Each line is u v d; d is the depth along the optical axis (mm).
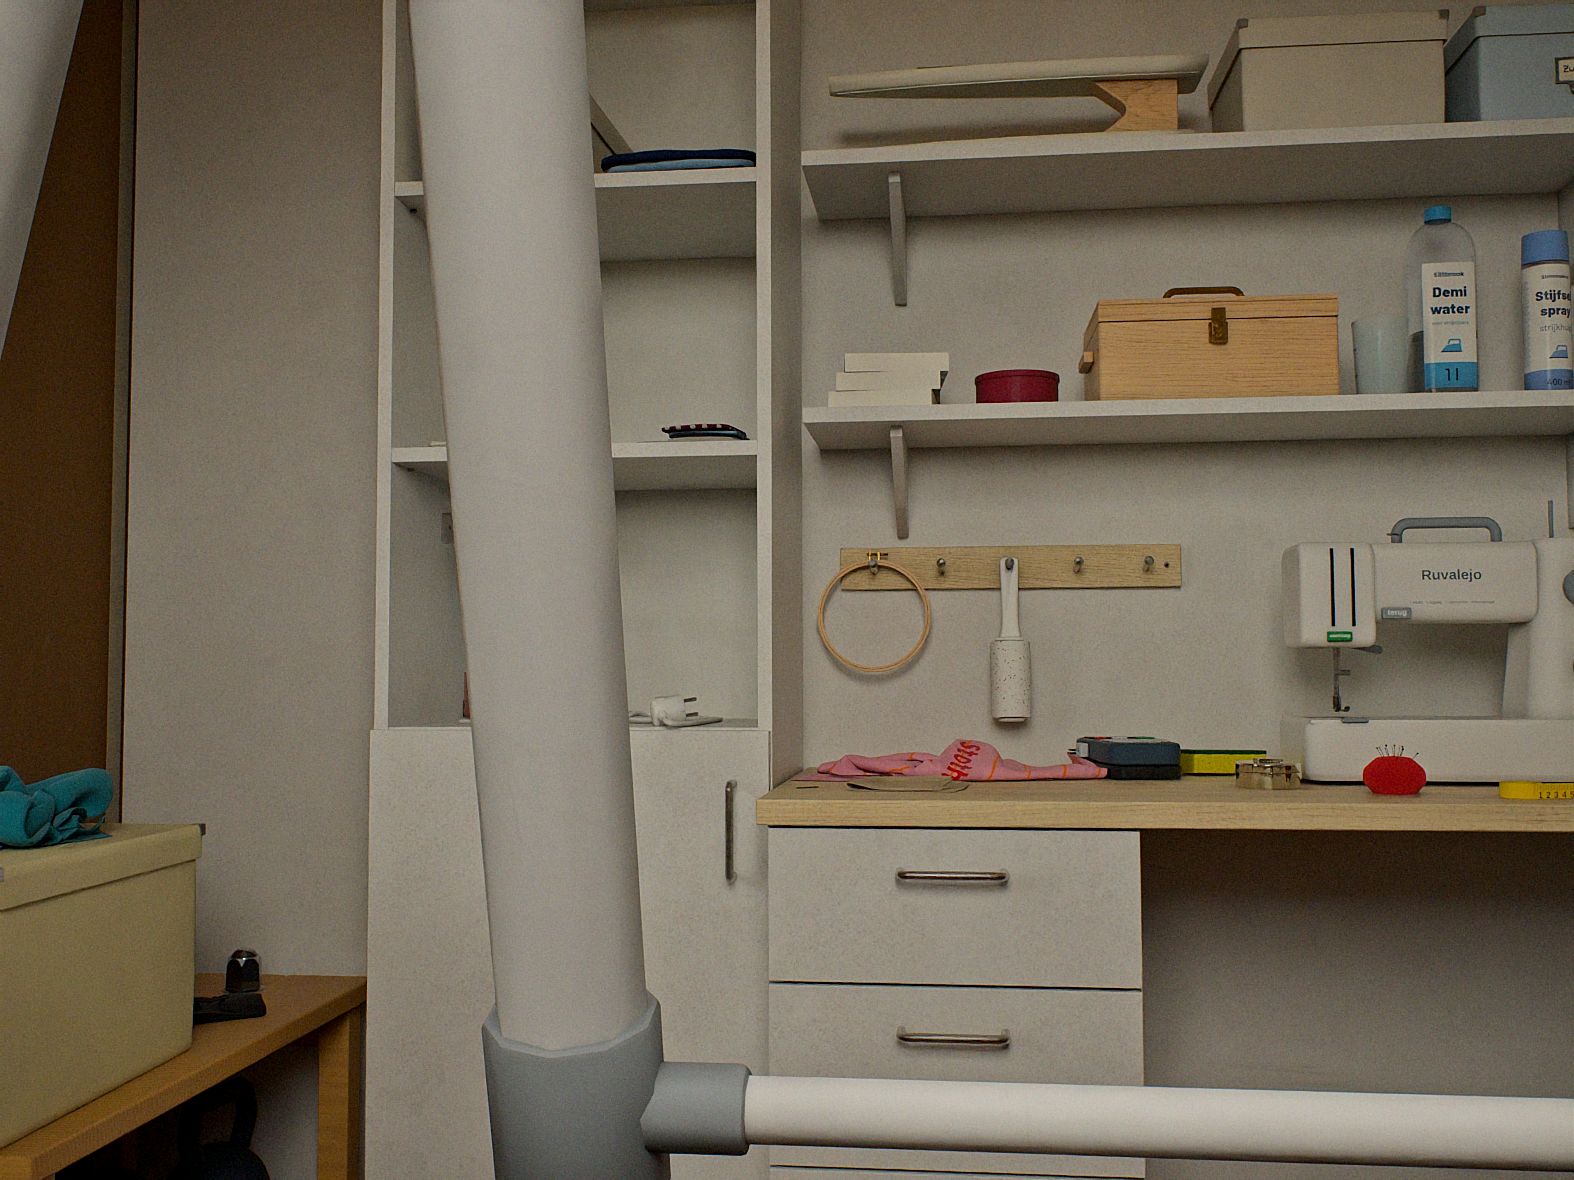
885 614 2221
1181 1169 2128
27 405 2160
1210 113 2206
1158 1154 151
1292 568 1912
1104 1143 152
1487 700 2115
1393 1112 149
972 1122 153
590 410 140
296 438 2343
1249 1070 2125
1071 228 2220
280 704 2322
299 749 2315
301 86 2375
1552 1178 2070
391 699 1926
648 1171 157
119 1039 1625
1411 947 2109
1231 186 2111
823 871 1660
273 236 2366
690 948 1833
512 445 137
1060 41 2238
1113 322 1978
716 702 2217
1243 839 2143
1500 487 2129
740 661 2216
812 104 2277
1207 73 2210
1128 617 2179
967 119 2248
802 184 2272
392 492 1937
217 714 2333
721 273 2252
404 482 1979
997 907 1636
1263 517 2165
